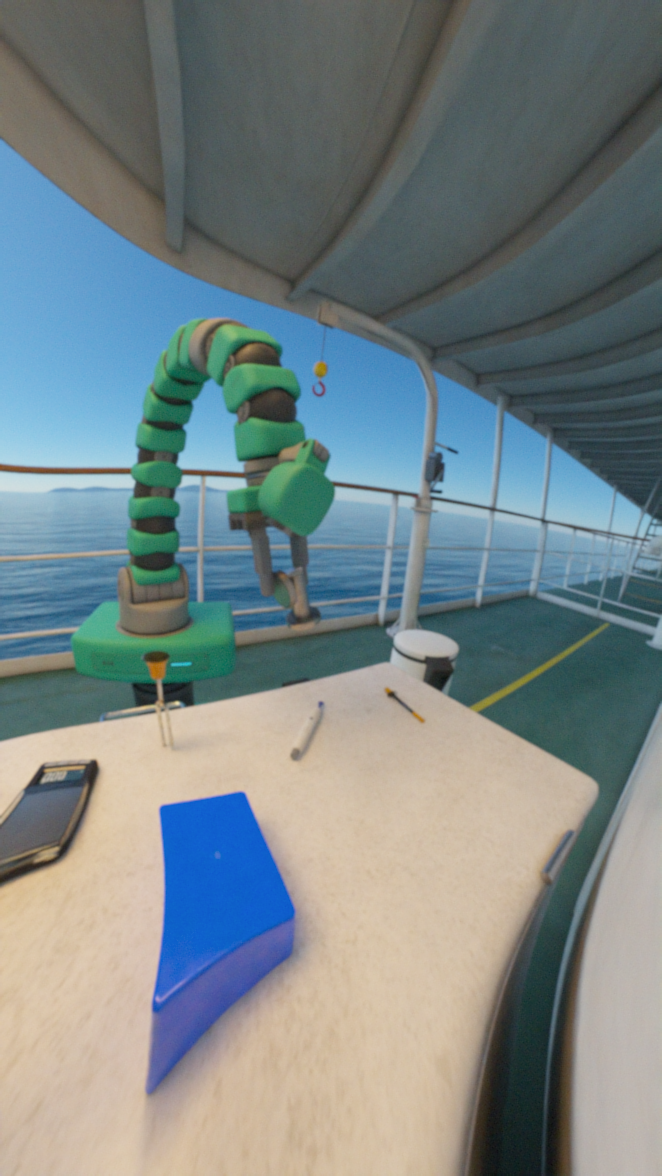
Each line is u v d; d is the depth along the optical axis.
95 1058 0.183
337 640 2.435
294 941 0.221
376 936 0.227
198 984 0.172
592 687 1.914
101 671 0.652
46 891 0.239
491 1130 0.304
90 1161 0.168
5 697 1.280
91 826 0.287
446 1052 0.190
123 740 0.419
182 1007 0.170
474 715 0.573
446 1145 0.175
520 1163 0.495
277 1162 0.165
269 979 0.202
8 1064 0.186
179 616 0.735
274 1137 0.168
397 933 0.230
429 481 2.335
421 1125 0.175
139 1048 0.184
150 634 0.693
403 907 0.249
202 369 0.442
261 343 0.375
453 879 0.275
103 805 0.312
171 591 0.730
